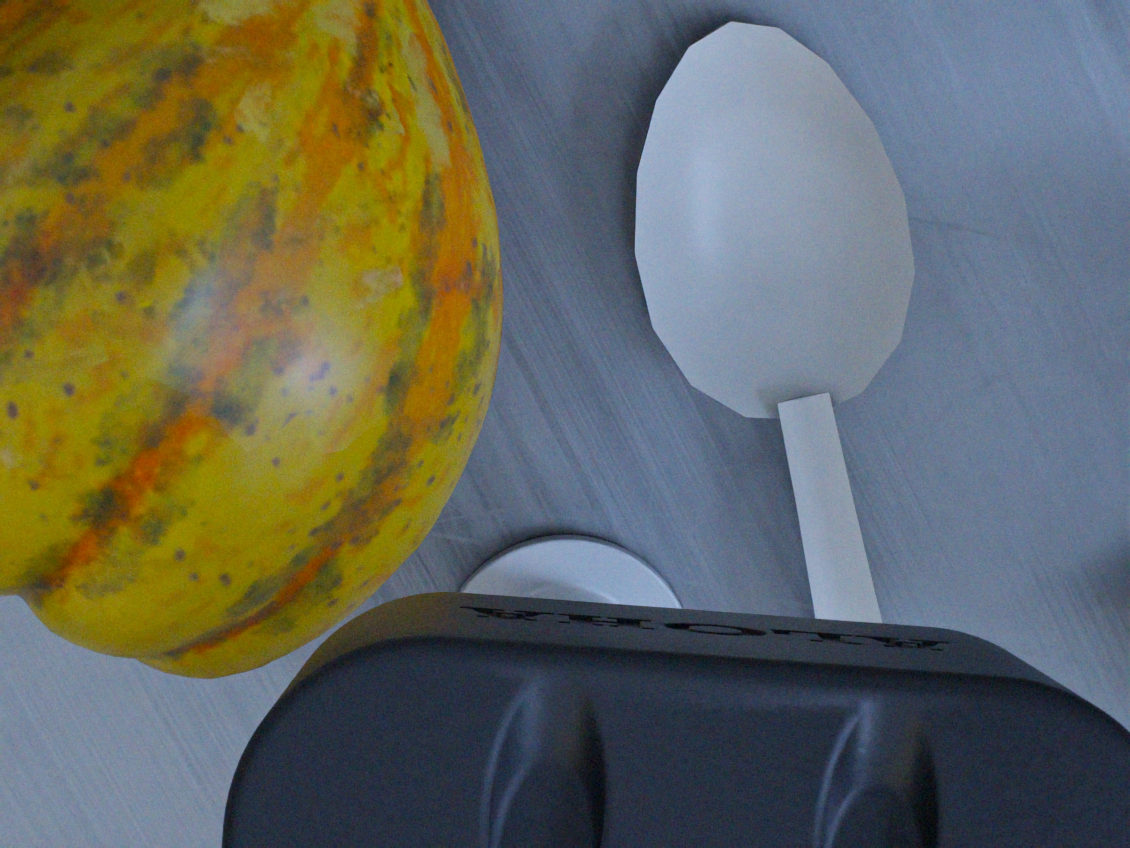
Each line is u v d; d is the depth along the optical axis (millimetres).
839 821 128
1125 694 371
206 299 263
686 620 143
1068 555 366
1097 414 362
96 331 261
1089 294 358
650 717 126
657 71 349
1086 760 126
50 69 263
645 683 126
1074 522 365
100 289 260
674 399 360
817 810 126
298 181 268
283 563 278
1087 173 354
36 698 367
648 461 361
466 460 297
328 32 277
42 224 260
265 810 126
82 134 261
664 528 364
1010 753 126
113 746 368
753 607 367
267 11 273
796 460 350
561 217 353
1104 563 367
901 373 360
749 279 354
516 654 126
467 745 126
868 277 351
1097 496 365
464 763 126
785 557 365
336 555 285
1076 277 357
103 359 261
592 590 362
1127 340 360
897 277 348
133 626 277
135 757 369
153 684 367
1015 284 357
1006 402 361
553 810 128
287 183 267
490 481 361
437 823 126
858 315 352
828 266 354
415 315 277
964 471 363
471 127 298
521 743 127
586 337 357
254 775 126
